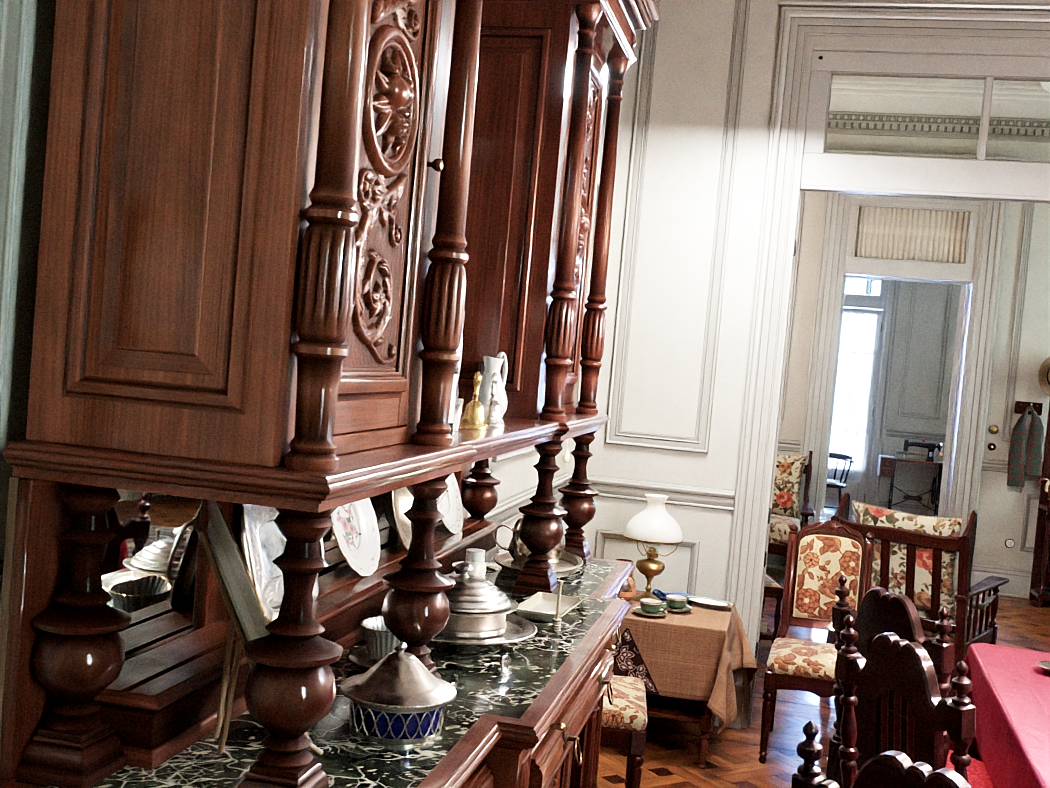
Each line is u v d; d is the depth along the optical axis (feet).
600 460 17.674
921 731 8.252
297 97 4.505
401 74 5.455
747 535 17.147
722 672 15.024
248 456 4.580
